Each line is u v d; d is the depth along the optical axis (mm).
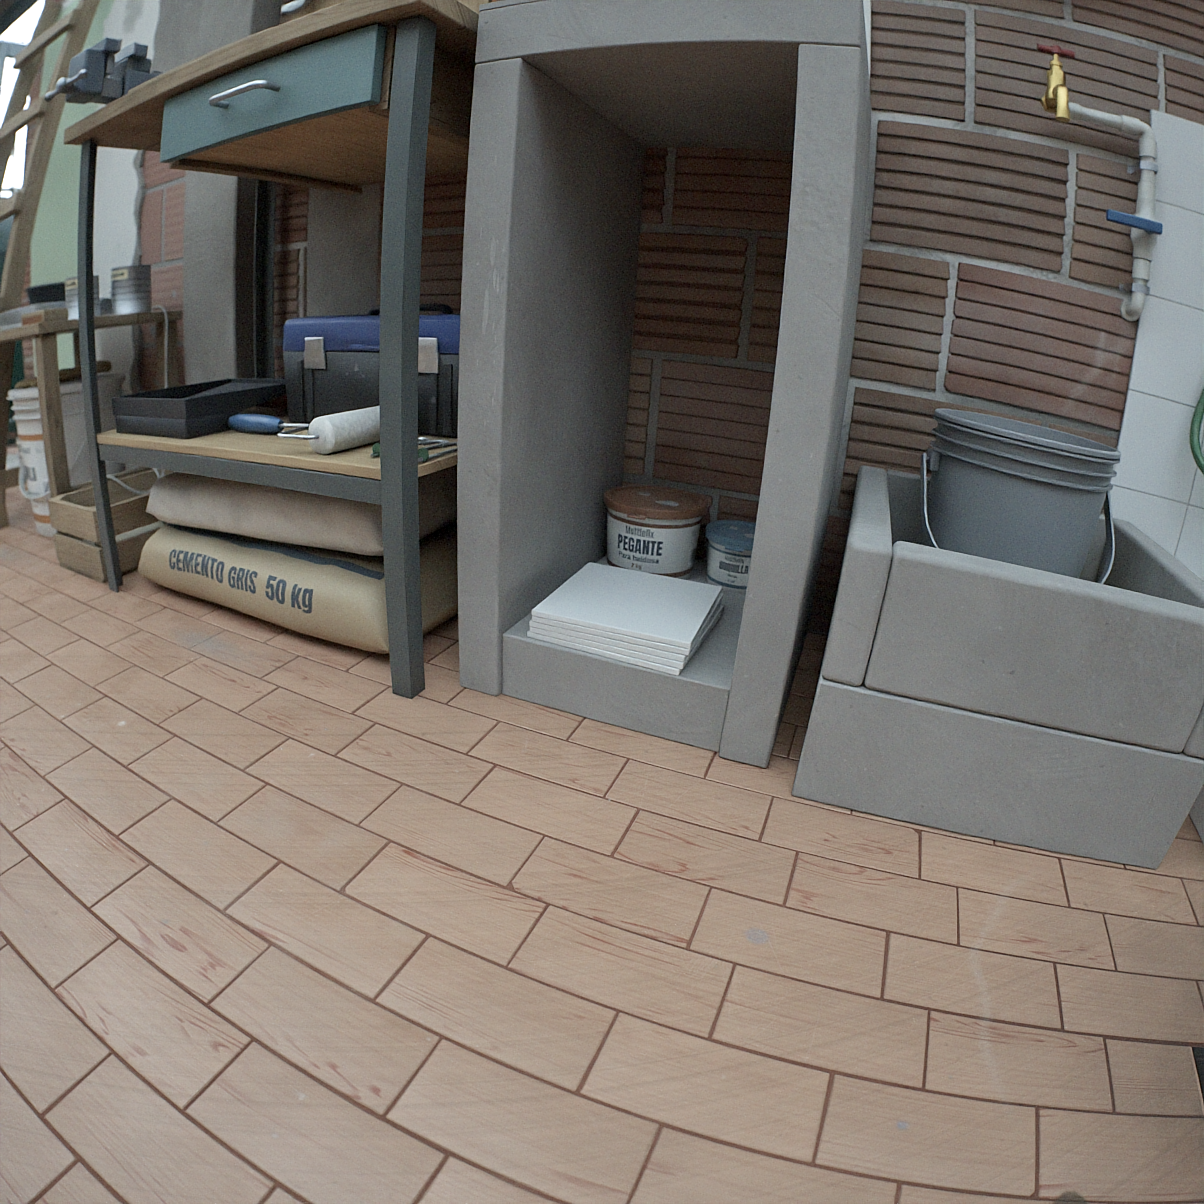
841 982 497
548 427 879
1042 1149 325
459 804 697
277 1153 327
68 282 1176
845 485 1048
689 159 958
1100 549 884
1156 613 518
